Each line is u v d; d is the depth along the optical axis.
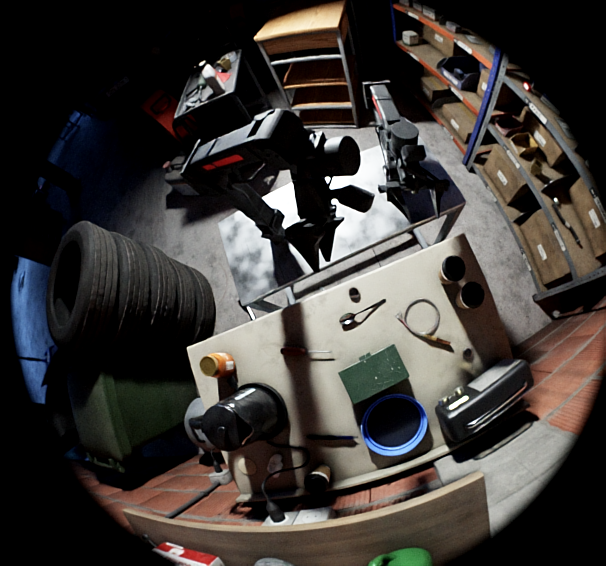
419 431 0.642
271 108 1.864
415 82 1.714
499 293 1.442
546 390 0.595
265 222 0.702
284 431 0.736
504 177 1.277
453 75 1.194
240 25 2.338
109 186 2.566
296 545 0.240
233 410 0.564
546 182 0.964
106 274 0.928
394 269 0.752
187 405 1.575
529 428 0.452
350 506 0.553
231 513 0.641
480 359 0.649
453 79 1.147
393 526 0.223
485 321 0.665
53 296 1.012
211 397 0.806
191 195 2.067
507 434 0.501
